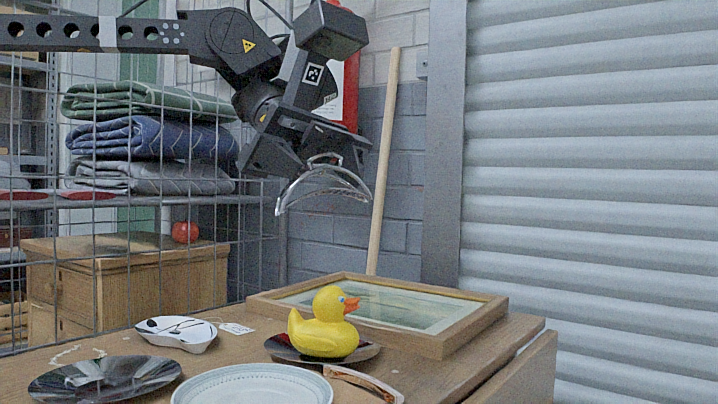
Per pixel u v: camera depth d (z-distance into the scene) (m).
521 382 0.673
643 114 0.859
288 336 0.674
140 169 1.204
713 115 0.794
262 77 0.624
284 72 0.561
